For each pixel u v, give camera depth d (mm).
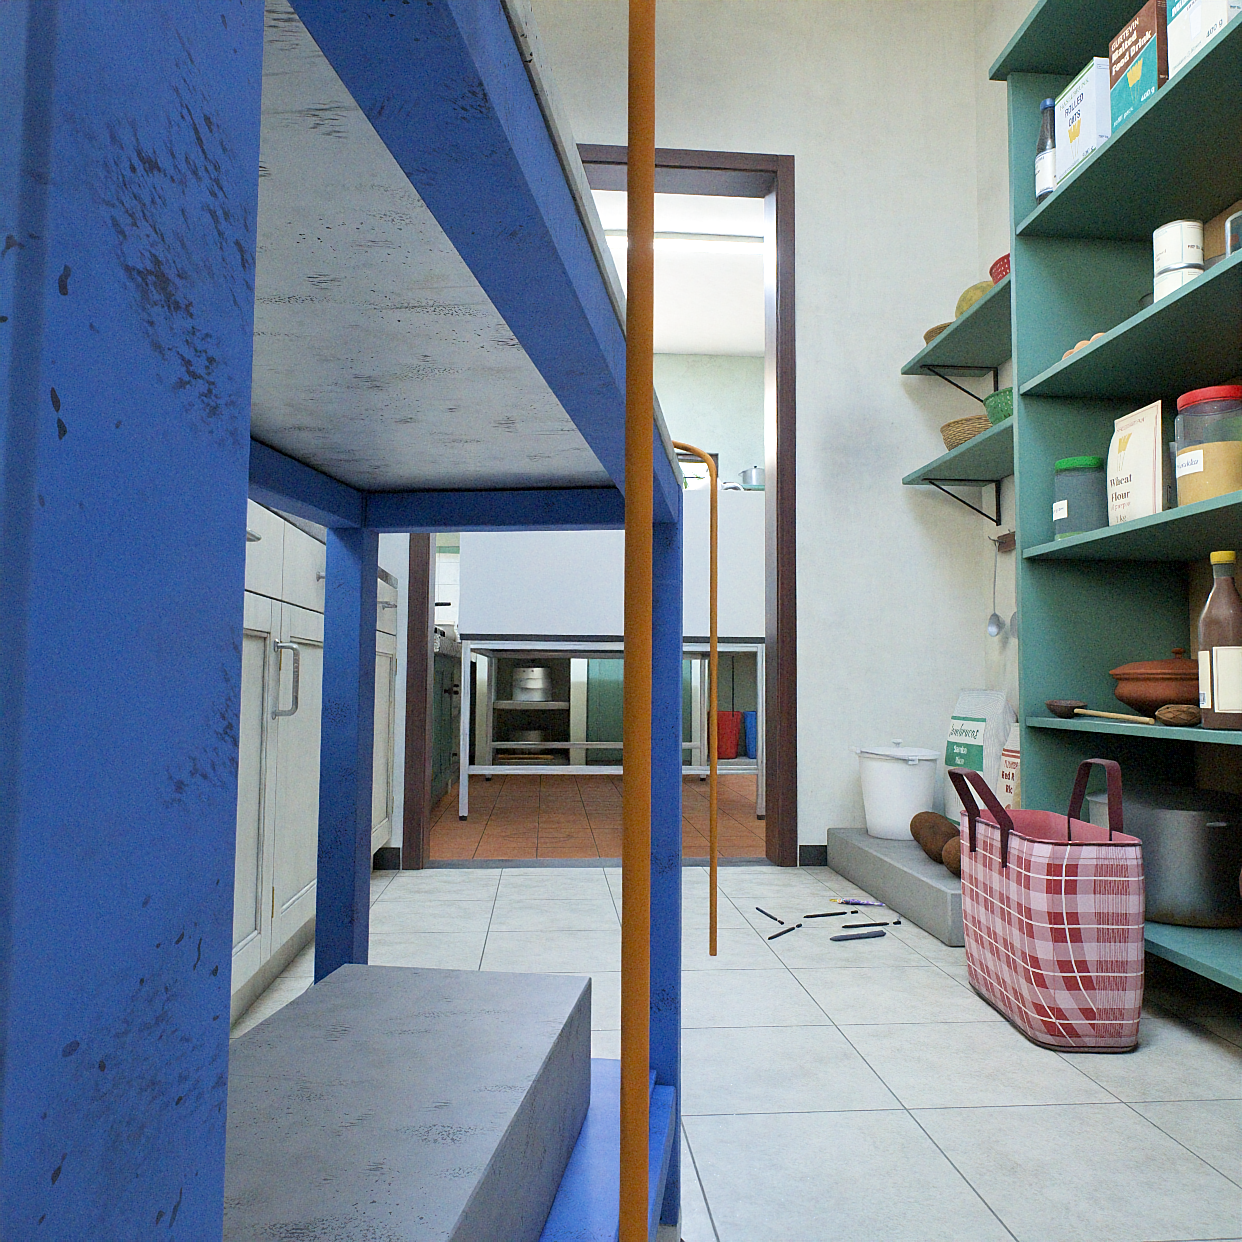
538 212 287
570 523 852
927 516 2938
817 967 1825
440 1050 592
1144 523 1561
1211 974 1387
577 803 4257
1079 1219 971
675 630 830
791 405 2912
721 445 6441
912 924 2158
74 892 86
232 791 113
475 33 219
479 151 252
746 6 2997
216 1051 109
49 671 83
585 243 366
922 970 1812
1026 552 1944
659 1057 808
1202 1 1454
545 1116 576
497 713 6201
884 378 2956
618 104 2942
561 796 4512
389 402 601
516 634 3755
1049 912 1403
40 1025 82
